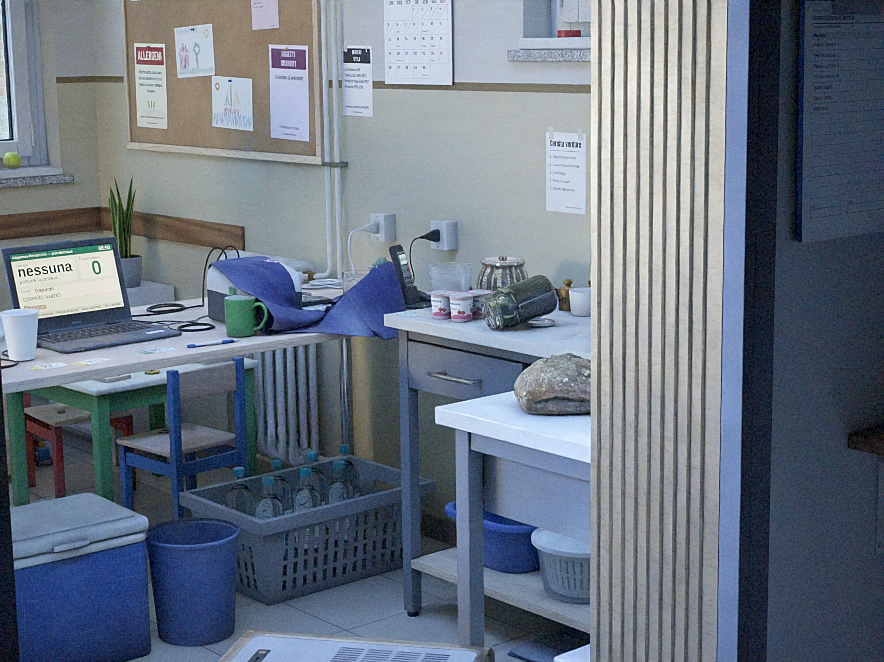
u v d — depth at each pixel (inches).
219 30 213.25
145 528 155.14
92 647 153.28
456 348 164.54
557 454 103.34
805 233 79.77
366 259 196.18
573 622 147.82
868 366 85.85
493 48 174.38
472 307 157.95
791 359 81.42
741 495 79.81
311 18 197.63
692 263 80.47
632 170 82.47
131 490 198.73
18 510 156.80
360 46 191.73
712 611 82.15
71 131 239.64
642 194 82.16
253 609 169.70
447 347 157.26
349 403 195.05
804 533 84.02
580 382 108.70
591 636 89.19
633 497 85.37
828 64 79.45
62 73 237.53
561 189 169.18
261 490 184.08
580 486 105.33
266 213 211.19
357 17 191.53
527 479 109.16
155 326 162.94
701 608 82.96
